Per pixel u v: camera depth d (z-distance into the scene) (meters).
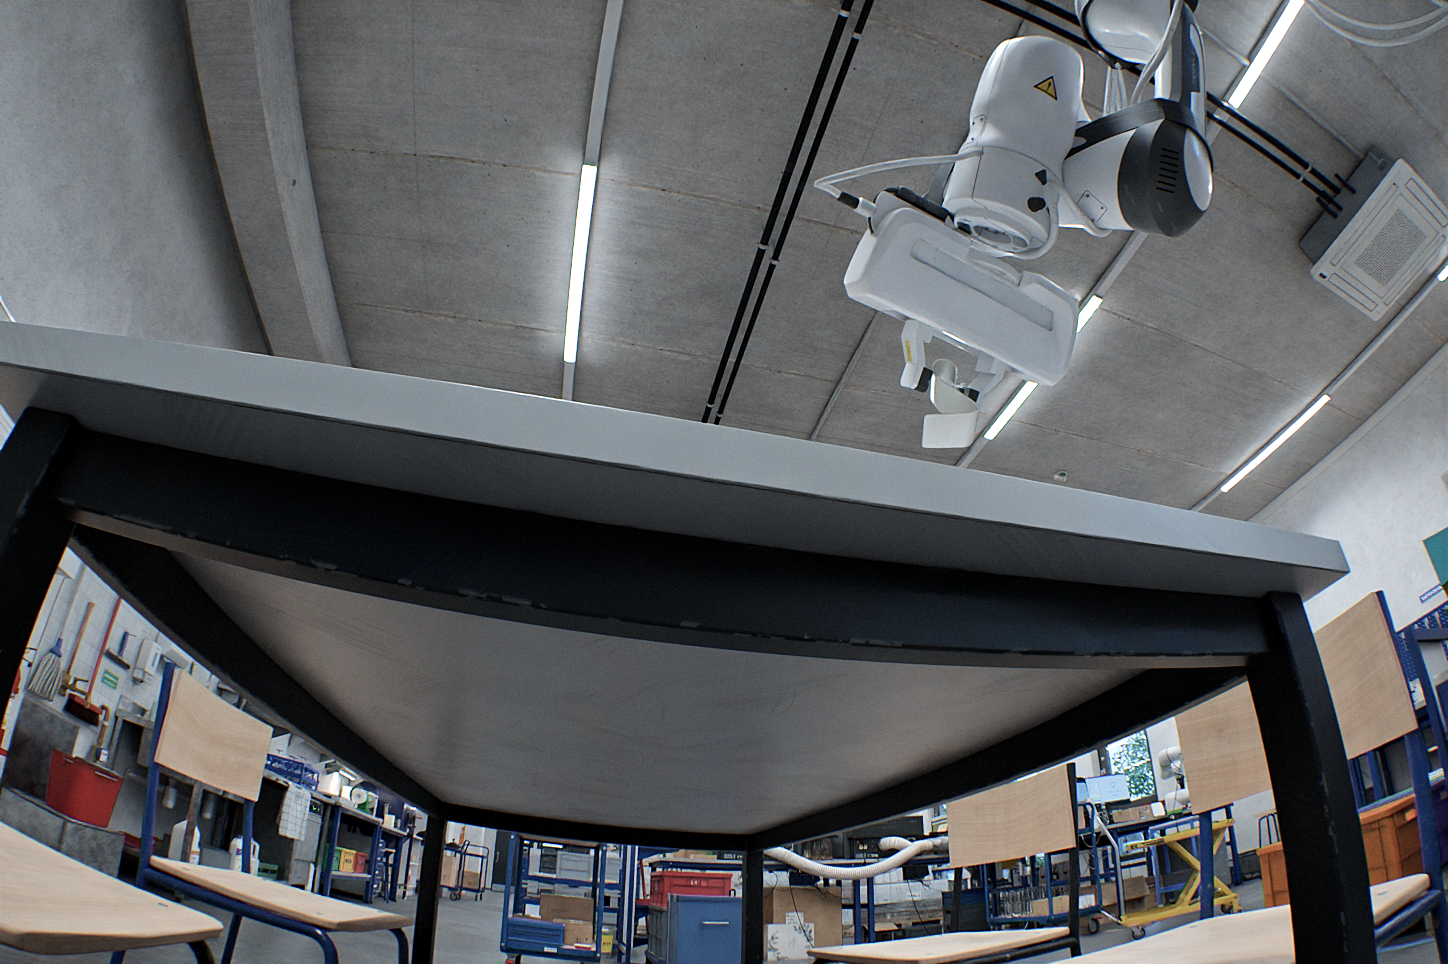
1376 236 2.555
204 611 0.354
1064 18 2.161
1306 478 4.970
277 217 2.799
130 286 2.356
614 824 1.272
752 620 0.252
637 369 4.213
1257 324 3.606
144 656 2.697
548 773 0.762
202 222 2.858
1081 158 0.461
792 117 2.825
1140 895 4.226
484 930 4.816
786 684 0.424
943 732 0.549
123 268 2.267
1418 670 1.280
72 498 0.195
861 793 0.838
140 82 1.962
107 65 1.699
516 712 0.514
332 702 0.564
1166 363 3.982
